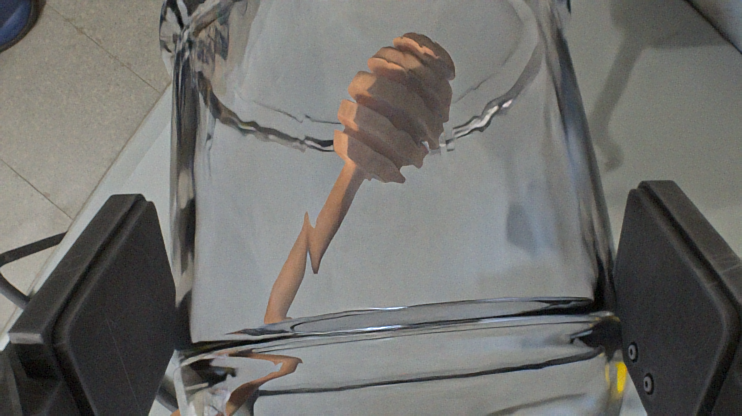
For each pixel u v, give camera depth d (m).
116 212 0.097
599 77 0.251
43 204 1.121
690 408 0.078
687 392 0.079
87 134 1.106
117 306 0.089
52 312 0.074
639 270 0.097
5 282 0.260
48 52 1.087
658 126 0.254
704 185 0.257
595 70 0.251
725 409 0.072
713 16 0.247
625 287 0.103
